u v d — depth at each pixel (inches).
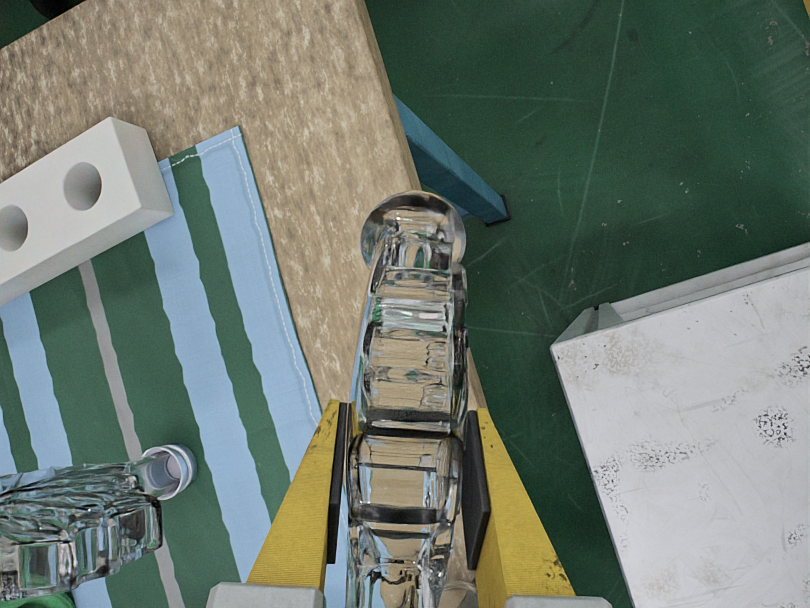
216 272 12.47
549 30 41.07
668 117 39.15
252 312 12.25
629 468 12.29
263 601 4.26
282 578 4.58
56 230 12.26
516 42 41.69
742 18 37.79
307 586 4.44
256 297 12.21
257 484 12.34
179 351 12.77
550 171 41.30
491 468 5.71
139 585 13.22
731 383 11.73
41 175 12.34
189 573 12.85
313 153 11.85
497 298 42.51
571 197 40.96
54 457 13.78
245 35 12.20
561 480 41.61
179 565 12.91
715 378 11.81
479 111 42.52
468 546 5.86
